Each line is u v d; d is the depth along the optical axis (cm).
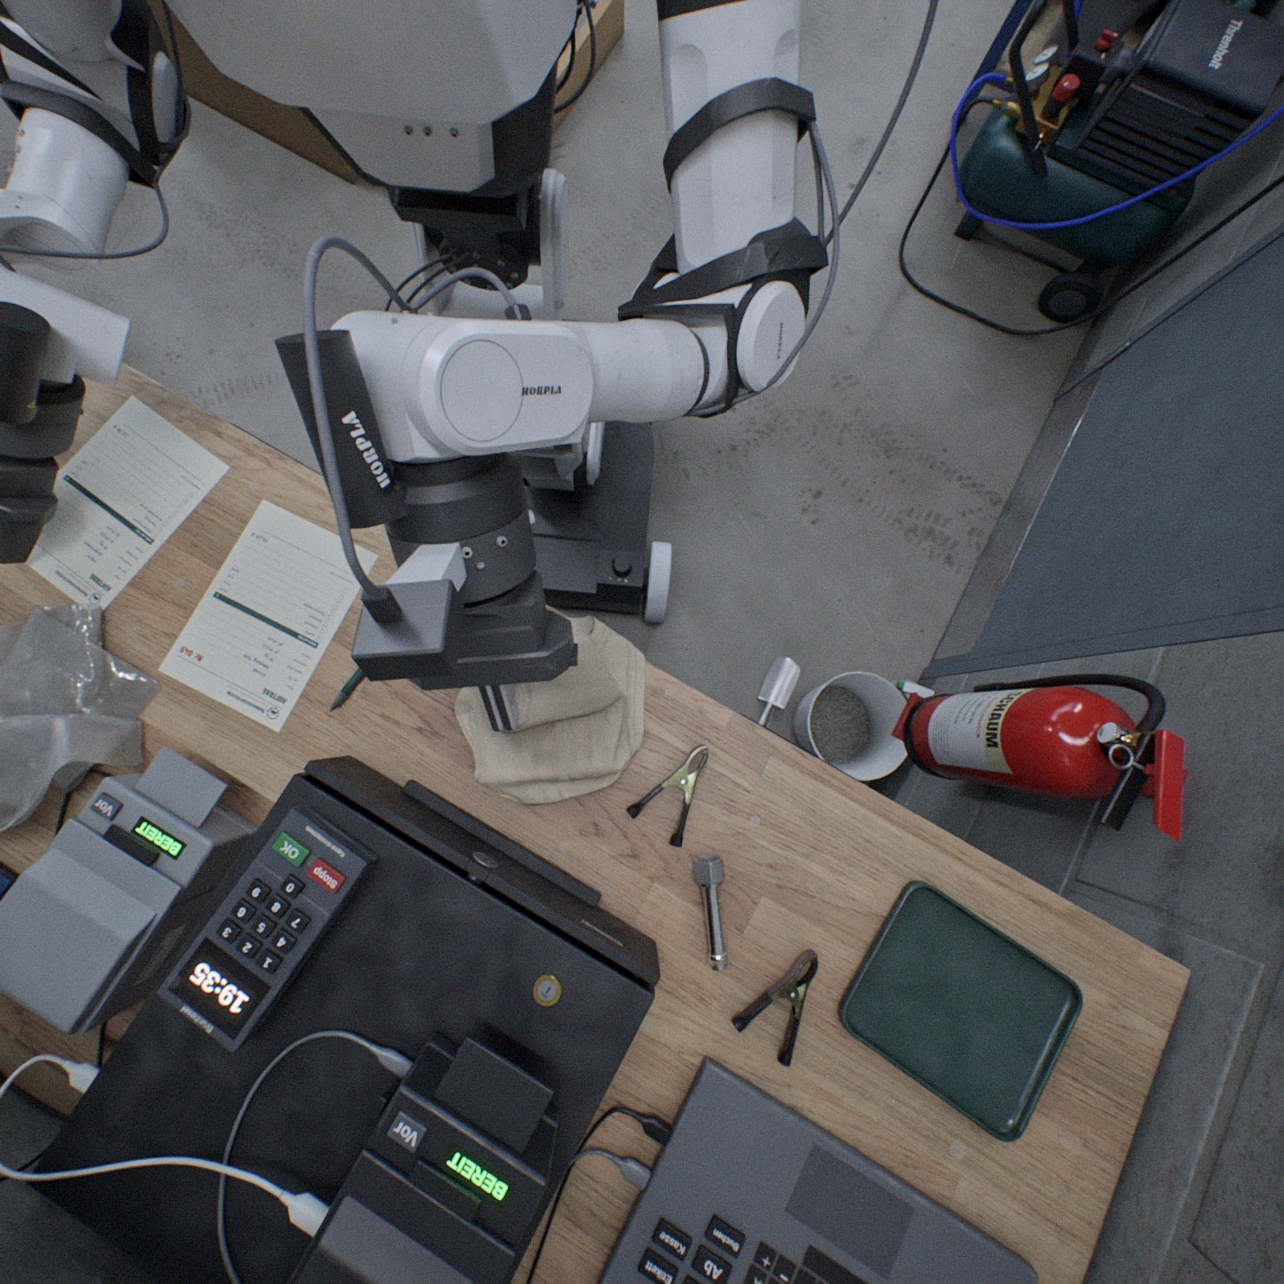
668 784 60.4
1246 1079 53.1
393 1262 38.3
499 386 30.6
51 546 65.5
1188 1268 50.4
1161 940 65.4
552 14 38.2
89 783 61.4
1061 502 137.6
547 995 49.1
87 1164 47.0
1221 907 61.7
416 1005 49.1
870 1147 56.6
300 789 51.9
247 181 182.9
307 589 65.0
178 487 66.8
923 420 171.9
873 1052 57.9
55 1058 50.1
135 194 181.6
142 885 51.9
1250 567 80.6
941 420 172.0
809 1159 54.7
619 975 49.7
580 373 34.0
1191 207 157.2
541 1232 55.1
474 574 35.8
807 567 164.1
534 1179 40.3
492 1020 49.0
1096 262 163.8
